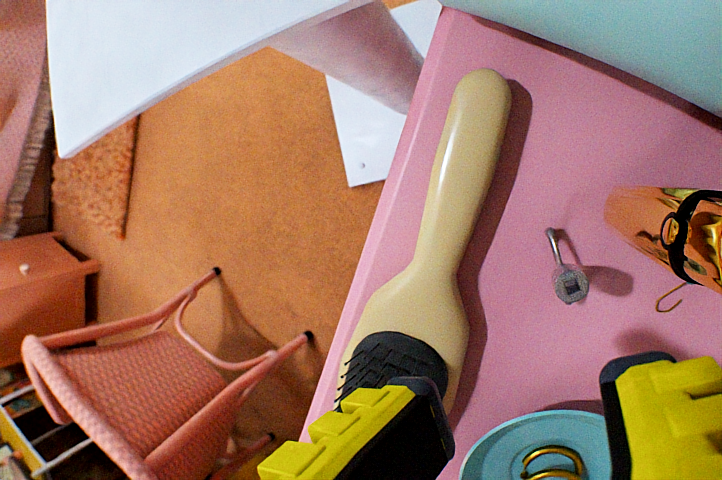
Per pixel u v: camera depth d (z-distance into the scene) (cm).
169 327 144.8
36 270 133.6
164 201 133.7
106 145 142.0
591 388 17.3
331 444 6.5
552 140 16.4
